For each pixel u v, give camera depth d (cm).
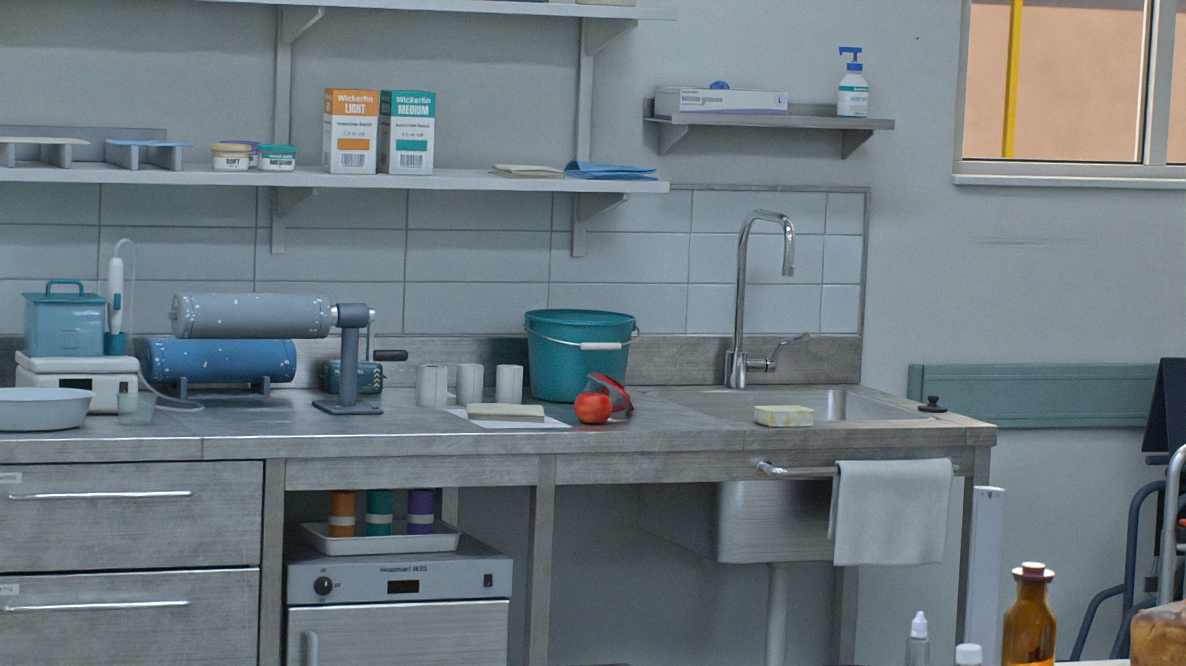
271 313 539.0
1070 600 649.2
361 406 549.9
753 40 605.3
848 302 620.6
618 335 571.8
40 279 557.6
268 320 538.8
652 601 612.1
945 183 625.6
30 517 502.3
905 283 624.9
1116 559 652.3
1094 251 640.9
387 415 545.4
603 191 567.7
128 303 564.1
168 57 561.2
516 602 600.9
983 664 392.6
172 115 562.8
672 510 578.7
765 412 552.4
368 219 579.8
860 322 621.4
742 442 548.3
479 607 539.1
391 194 580.9
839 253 618.5
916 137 621.7
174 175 536.6
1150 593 649.9
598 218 597.5
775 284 614.1
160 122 562.1
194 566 551.1
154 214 563.9
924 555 558.8
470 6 553.4
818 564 625.3
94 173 531.1
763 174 609.8
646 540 609.9
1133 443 650.4
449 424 537.6
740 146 607.1
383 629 532.8
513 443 531.5
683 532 573.8
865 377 624.1
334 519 540.2
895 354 626.1
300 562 528.0
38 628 505.1
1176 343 651.4
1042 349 639.1
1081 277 640.5
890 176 620.6
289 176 544.5
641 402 578.2
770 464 552.1
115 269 536.9
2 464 500.0
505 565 540.0
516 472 534.3
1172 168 650.3
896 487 555.2
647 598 611.6
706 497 563.8
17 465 500.5
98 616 508.7
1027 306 636.4
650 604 612.0
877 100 617.3
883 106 618.0
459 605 537.6
